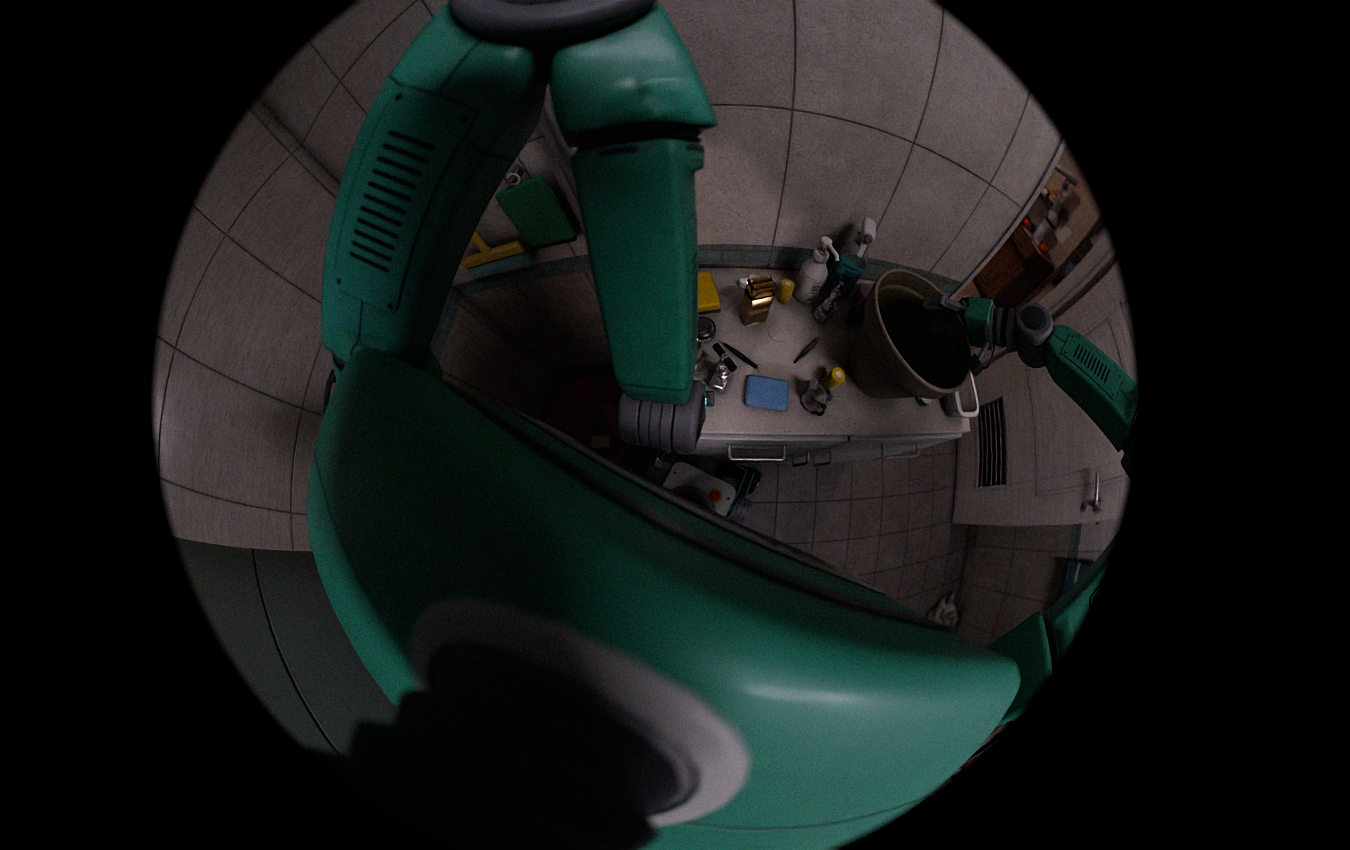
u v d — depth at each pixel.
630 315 0.164
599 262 0.143
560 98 0.072
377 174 0.062
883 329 0.321
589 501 0.073
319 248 0.283
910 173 0.248
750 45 0.150
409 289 0.111
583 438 1.423
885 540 0.939
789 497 1.136
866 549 0.957
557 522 0.053
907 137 0.185
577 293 0.830
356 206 0.067
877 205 0.356
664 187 0.106
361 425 0.071
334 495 0.066
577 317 0.972
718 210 0.491
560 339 1.151
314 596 0.058
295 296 0.254
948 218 0.281
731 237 0.560
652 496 0.145
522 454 0.083
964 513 0.739
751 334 0.589
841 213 0.413
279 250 0.172
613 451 1.344
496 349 1.047
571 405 1.426
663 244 0.127
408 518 0.054
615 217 0.122
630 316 0.165
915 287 0.352
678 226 0.119
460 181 0.085
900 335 0.447
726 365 0.454
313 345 0.329
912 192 0.283
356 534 0.057
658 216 0.117
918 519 0.911
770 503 1.148
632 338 0.177
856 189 0.344
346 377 0.085
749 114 0.272
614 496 0.090
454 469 0.058
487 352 0.995
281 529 0.195
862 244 0.392
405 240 0.092
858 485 1.067
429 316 0.150
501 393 1.092
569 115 0.078
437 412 0.070
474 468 0.058
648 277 0.143
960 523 0.746
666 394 0.211
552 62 0.058
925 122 0.134
